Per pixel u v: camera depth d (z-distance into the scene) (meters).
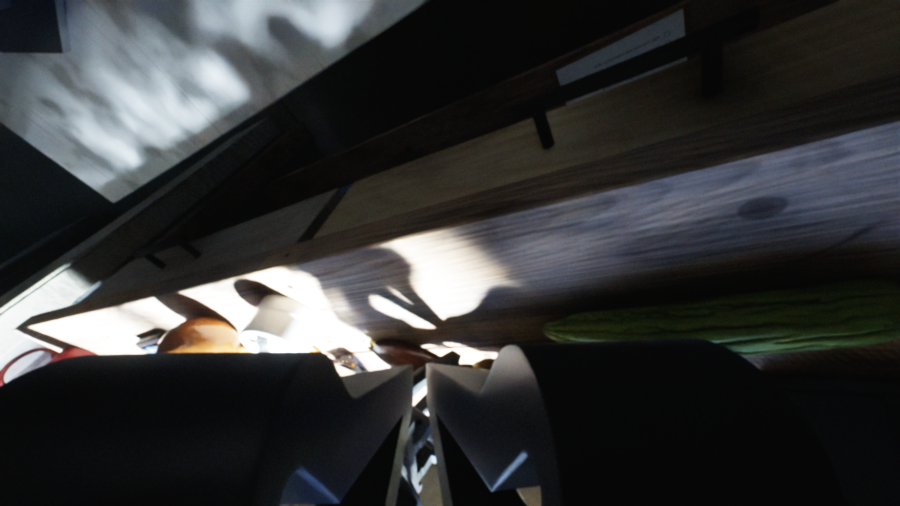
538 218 0.212
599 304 0.255
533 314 0.281
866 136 0.147
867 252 0.182
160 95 0.404
